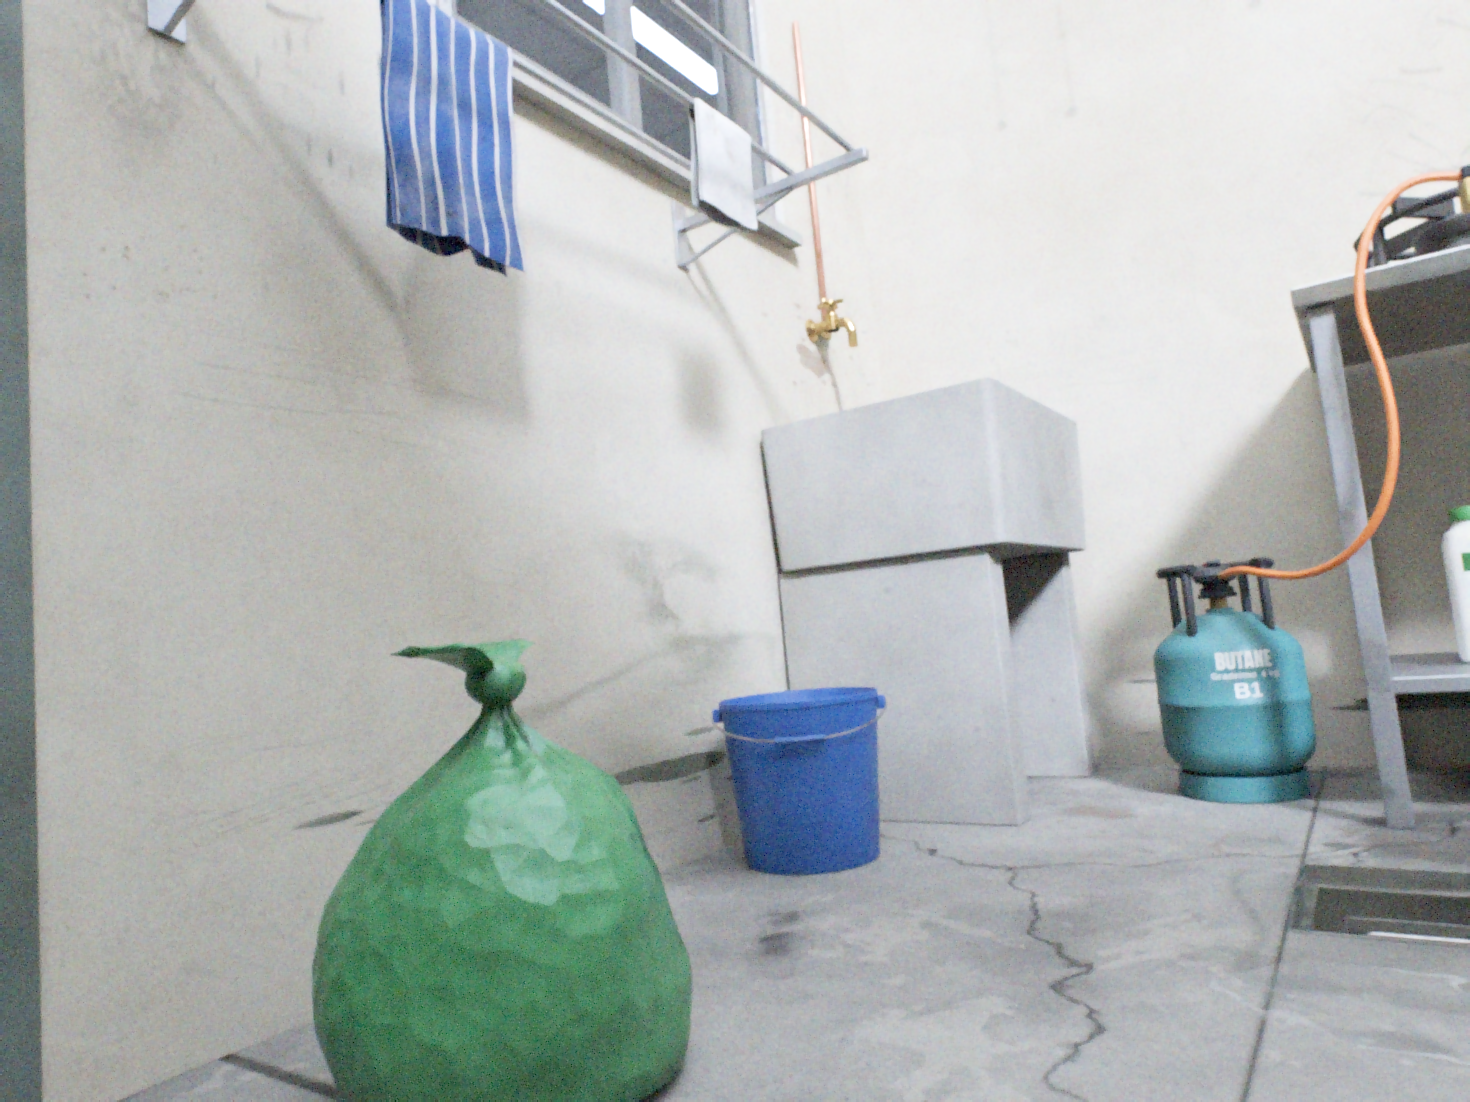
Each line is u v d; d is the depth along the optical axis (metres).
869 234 2.582
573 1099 0.716
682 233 1.839
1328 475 1.965
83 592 0.912
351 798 1.115
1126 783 1.961
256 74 1.135
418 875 0.747
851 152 1.621
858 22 2.620
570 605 1.460
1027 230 2.337
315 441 1.137
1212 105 2.109
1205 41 2.121
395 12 1.126
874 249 2.572
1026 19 2.353
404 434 1.245
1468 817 1.448
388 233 1.266
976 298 2.405
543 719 1.383
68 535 0.907
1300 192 2.008
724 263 1.965
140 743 0.936
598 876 0.758
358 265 1.220
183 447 1.007
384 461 1.214
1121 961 0.998
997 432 1.694
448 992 0.703
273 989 1.012
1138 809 1.709
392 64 1.111
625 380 1.643
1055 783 2.033
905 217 2.523
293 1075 0.905
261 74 1.140
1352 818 1.506
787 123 2.290
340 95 1.231
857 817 1.486
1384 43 1.932
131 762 0.927
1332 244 1.973
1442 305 1.552
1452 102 1.866
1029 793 1.949
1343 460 1.470
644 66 1.346
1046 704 2.120
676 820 1.603
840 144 1.601
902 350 2.517
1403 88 1.912
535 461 1.437
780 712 1.469
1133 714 2.166
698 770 1.670
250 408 1.075
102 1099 0.871
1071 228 2.276
